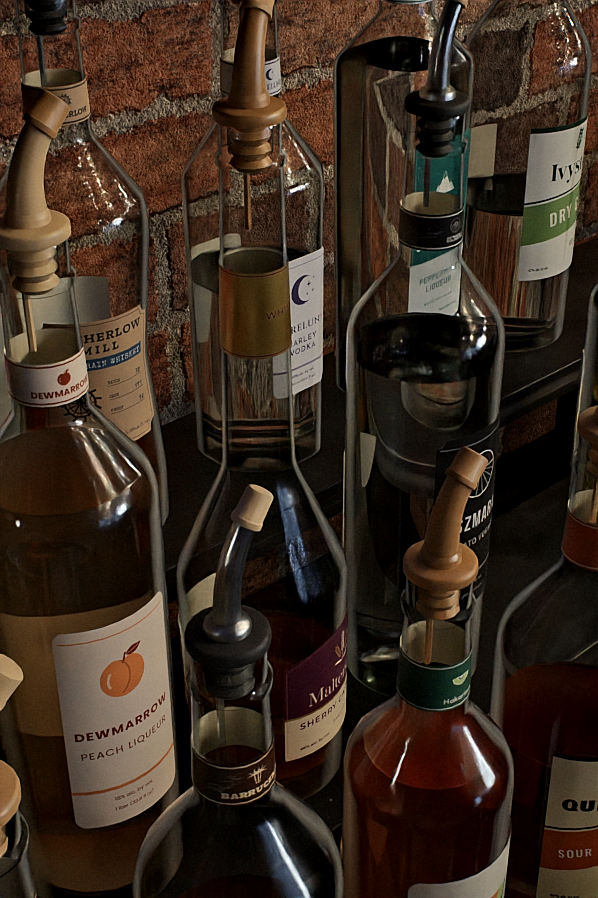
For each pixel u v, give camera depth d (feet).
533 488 4.187
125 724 1.908
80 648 1.808
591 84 3.899
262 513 1.456
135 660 1.867
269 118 1.747
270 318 1.895
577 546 1.987
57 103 1.562
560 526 2.987
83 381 1.723
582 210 4.121
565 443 3.164
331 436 2.751
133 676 1.878
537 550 2.911
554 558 2.886
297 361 2.525
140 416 2.322
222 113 1.751
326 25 3.117
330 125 3.251
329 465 2.657
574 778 2.095
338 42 3.163
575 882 2.217
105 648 1.823
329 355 3.053
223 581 1.476
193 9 2.845
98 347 2.204
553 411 4.468
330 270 3.454
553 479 3.237
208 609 1.554
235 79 1.749
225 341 1.930
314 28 3.095
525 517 3.018
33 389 1.691
